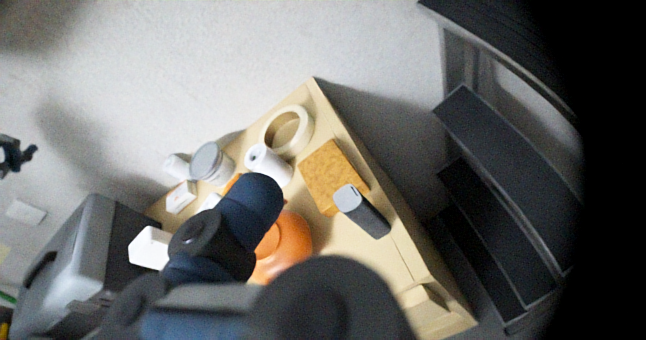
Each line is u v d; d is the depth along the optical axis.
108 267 0.488
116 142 0.594
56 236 0.597
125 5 0.408
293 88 0.571
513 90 0.568
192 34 0.461
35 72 0.451
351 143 0.419
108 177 0.662
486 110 0.459
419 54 0.555
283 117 0.529
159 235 0.524
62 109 0.514
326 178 0.388
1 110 0.485
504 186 0.403
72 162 0.610
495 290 0.680
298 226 0.342
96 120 0.546
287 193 0.456
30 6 0.374
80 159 0.608
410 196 0.951
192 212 0.611
